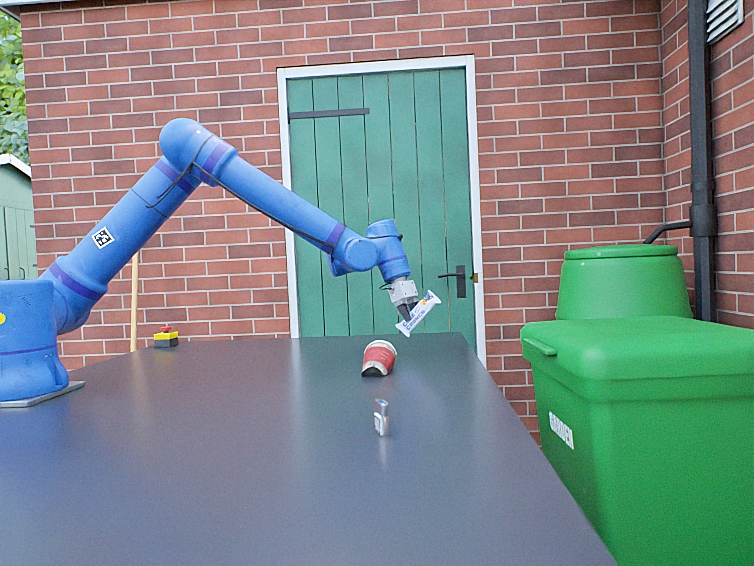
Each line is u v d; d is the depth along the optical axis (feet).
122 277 7.772
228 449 2.555
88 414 3.335
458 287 7.560
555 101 7.301
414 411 3.065
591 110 7.277
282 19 7.488
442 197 7.536
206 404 3.452
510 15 7.295
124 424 3.071
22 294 3.736
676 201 6.962
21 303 3.730
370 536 1.672
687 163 6.652
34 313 3.799
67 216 7.789
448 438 2.569
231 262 7.664
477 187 7.442
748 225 5.519
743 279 5.641
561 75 7.283
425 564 1.503
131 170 7.704
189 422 3.051
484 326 7.510
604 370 3.041
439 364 4.446
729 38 5.698
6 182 17.228
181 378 4.353
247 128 7.577
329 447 2.518
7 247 17.016
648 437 3.124
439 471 2.168
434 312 7.604
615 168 7.286
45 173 7.784
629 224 7.303
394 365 4.493
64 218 7.792
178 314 7.742
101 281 4.469
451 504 1.868
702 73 5.977
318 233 4.373
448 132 7.496
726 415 3.113
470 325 7.580
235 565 1.542
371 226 5.056
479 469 2.169
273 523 1.787
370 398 3.412
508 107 7.343
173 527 1.792
